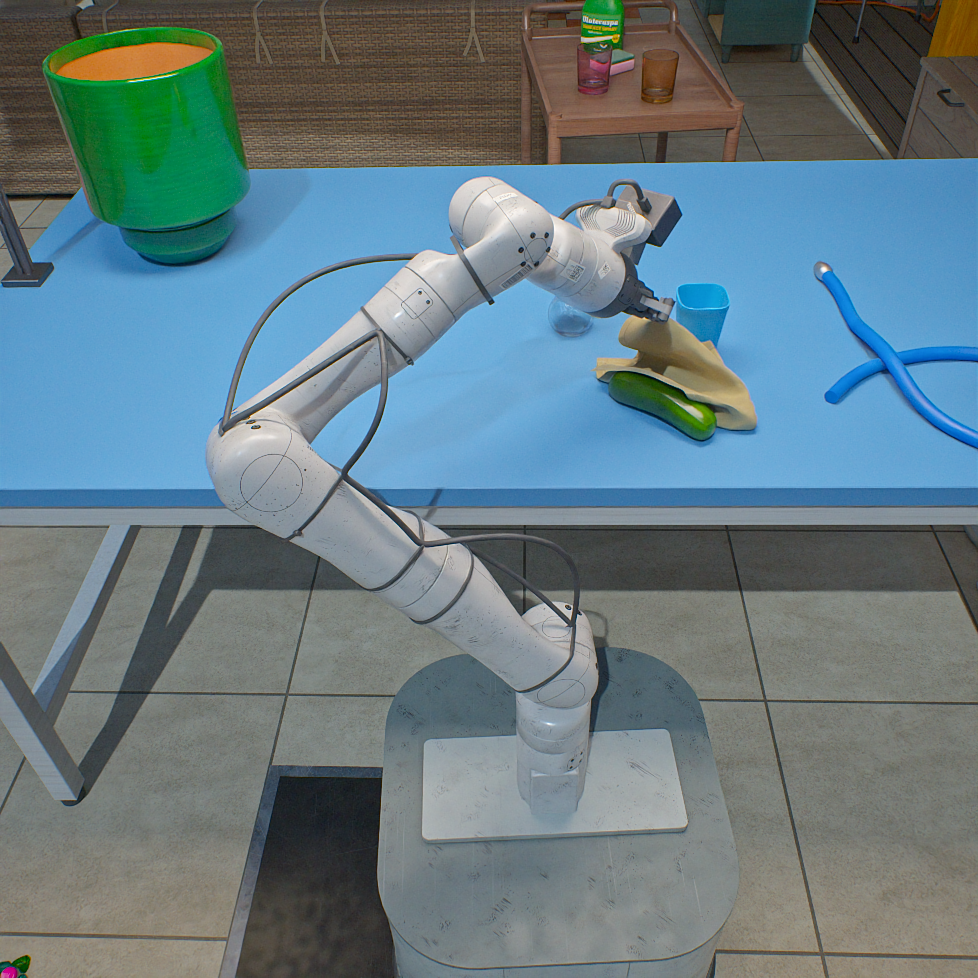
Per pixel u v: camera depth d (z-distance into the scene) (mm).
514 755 1289
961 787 1571
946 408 1138
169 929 1429
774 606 1879
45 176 3322
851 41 4548
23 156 3274
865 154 3532
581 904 1143
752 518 1087
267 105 3125
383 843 1209
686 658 1788
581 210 990
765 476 1053
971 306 1311
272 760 1645
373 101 3104
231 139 1362
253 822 1558
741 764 1615
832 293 1332
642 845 1198
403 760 1299
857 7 4973
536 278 914
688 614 1869
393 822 1230
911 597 1887
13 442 1137
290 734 1684
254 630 1868
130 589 1960
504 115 3120
